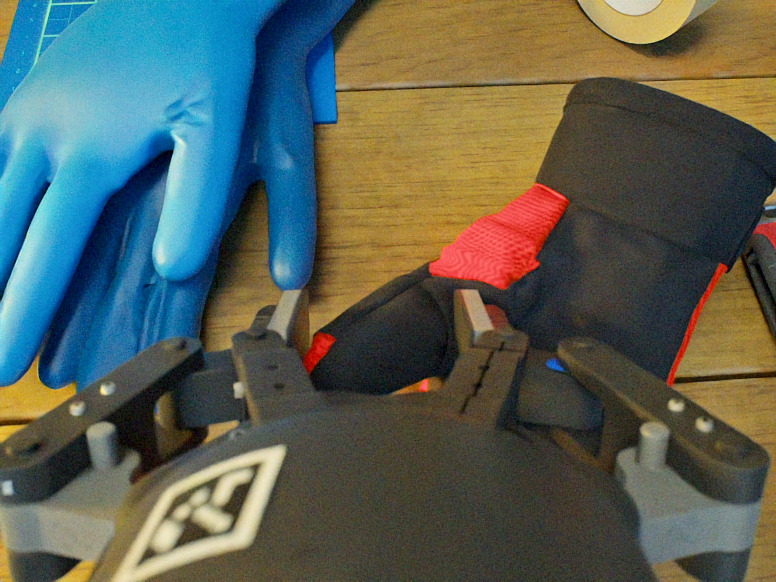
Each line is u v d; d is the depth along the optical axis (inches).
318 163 12.78
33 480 4.32
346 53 14.18
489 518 2.30
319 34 13.39
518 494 2.52
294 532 2.18
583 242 8.65
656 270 8.42
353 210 12.29
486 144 13.10
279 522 2.24
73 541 4.34
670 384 8.81
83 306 10.55
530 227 8.65
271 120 11.73
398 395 5.42
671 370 8.81
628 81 8.84
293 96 12.17
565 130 9.42
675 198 8.52
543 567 2.15
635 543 2.93
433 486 2.42
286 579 1.97
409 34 14.50
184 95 10.50
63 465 4.52
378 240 12.01
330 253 11.85
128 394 5.25
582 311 8.46
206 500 2.52
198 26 10.86
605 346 6.20
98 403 5.11
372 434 2.73
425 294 8.12
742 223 8.74
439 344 8.11
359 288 11.54
